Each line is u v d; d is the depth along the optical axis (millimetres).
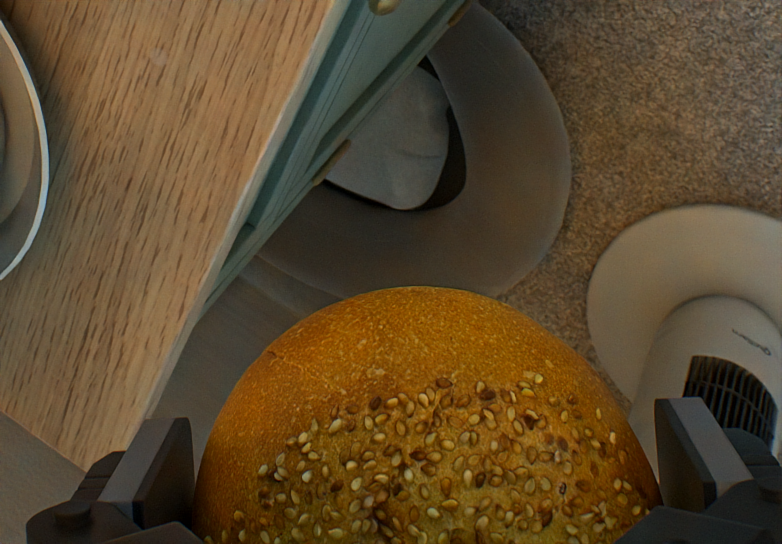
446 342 203
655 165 1357
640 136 1353
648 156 1357
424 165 1374
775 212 1323
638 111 1345
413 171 1377
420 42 1007
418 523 190
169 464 203
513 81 1292
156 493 193
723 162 1327
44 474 1205
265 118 546
